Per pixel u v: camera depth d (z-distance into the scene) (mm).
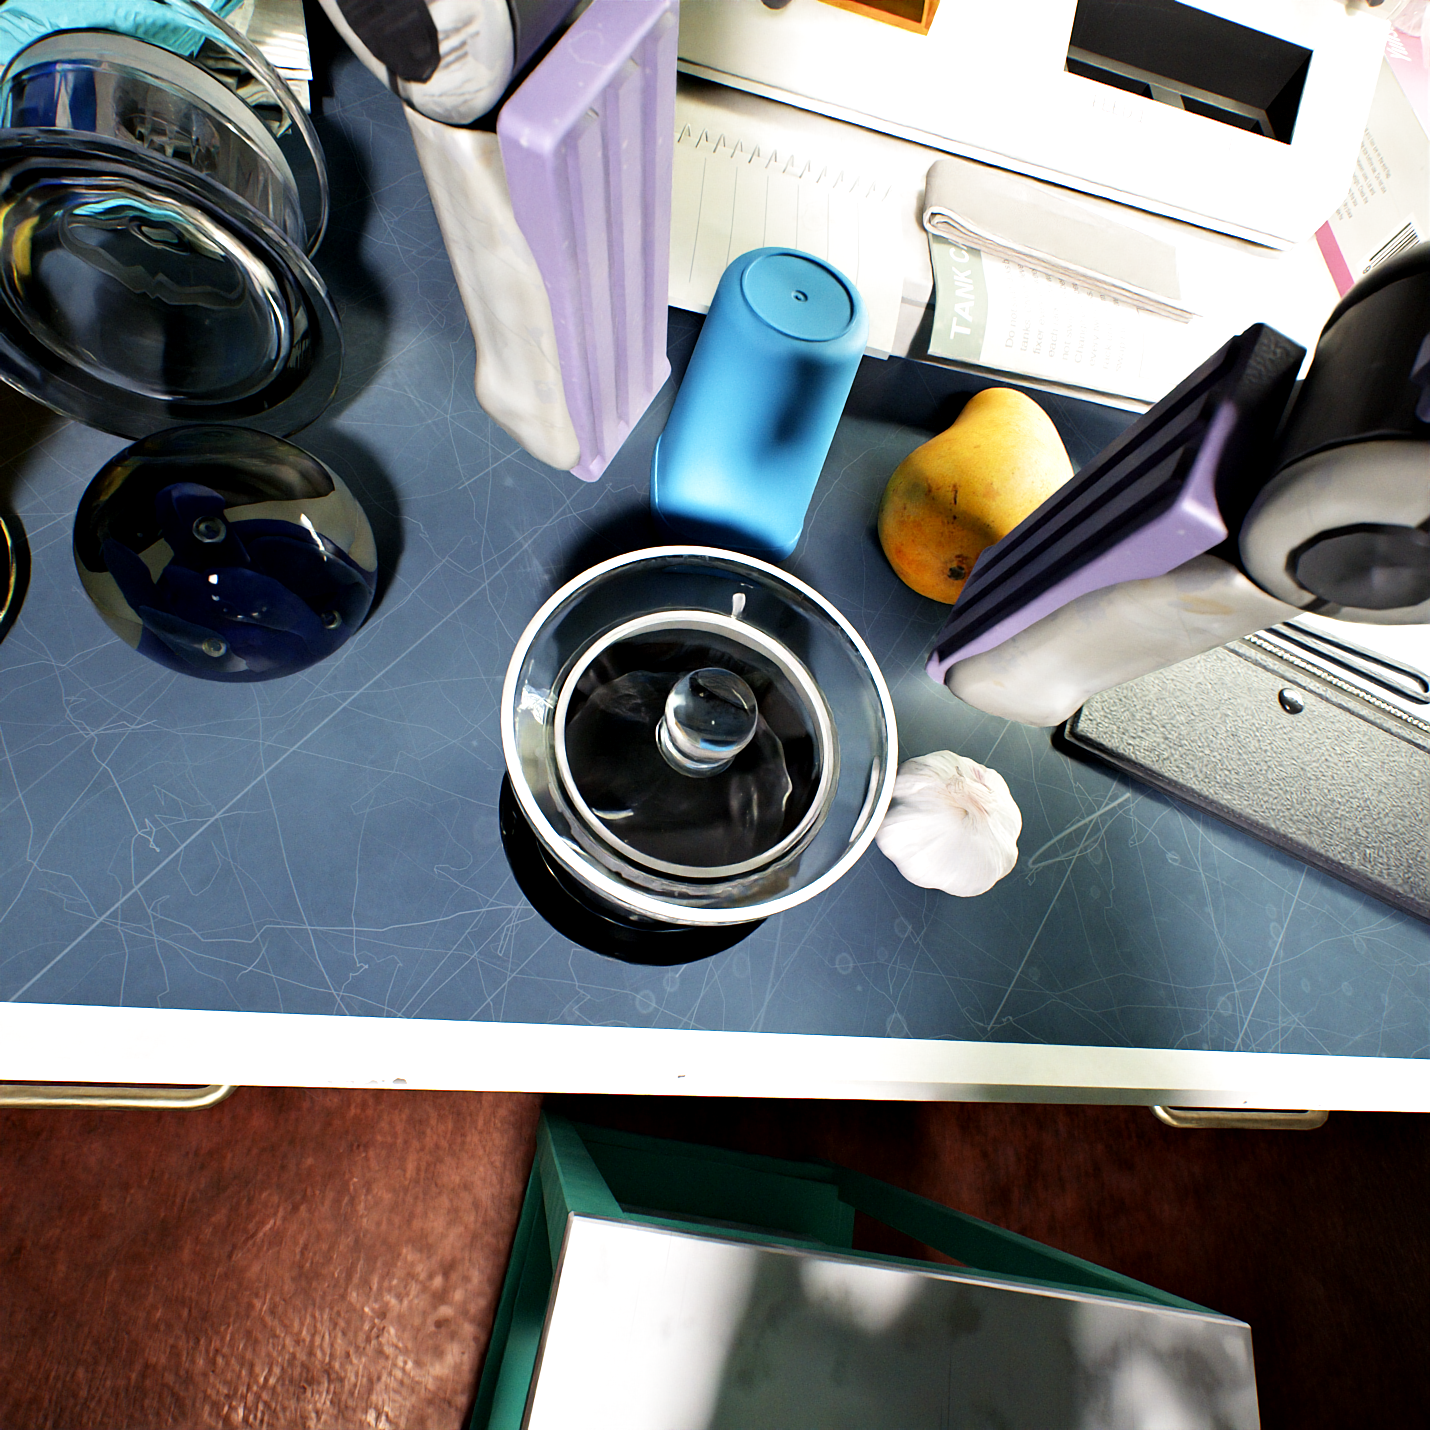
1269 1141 1196
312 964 226
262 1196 880
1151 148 378
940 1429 370
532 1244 799
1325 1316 1114
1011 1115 1117
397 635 271
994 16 351
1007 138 376
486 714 267
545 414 66
